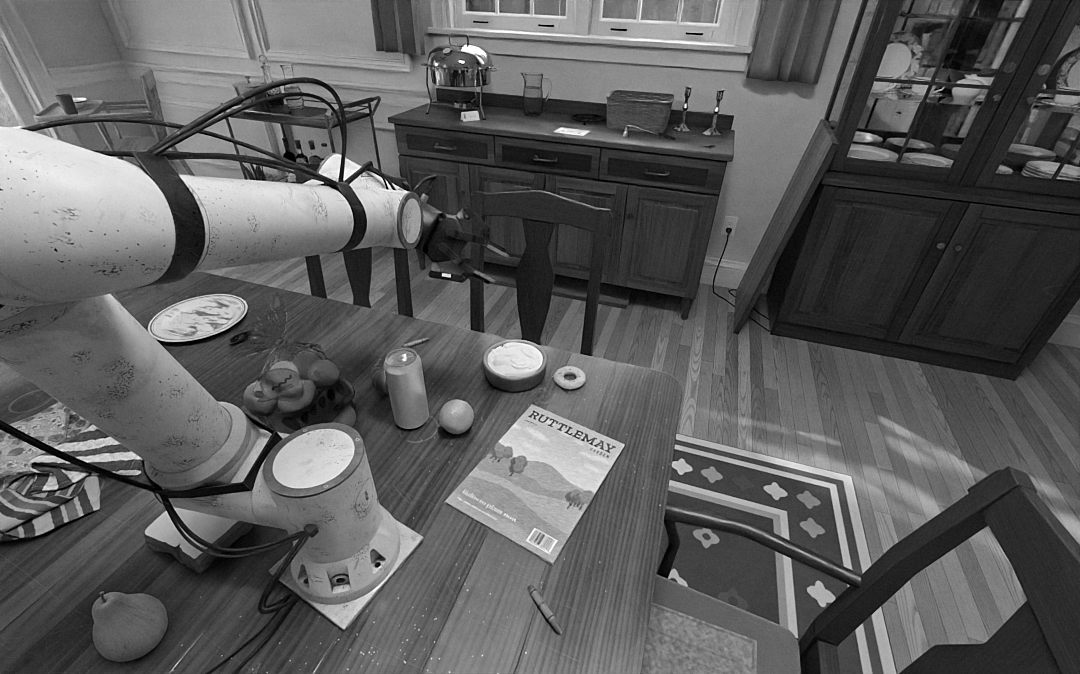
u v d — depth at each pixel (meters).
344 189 0.567
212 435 0.571
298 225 0.470
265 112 2.827
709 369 2.351
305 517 0.589
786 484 1.804
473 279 1.529
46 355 0.407
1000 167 2.165
